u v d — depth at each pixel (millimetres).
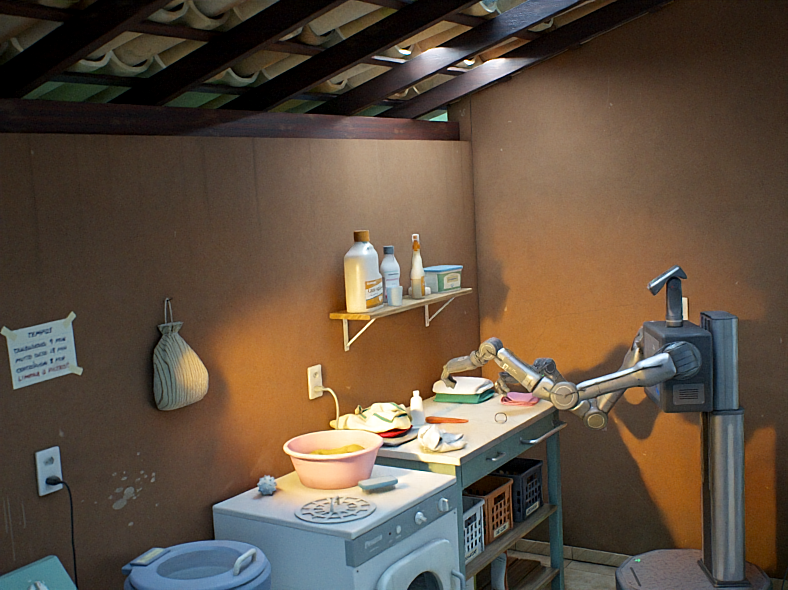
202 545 2909
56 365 2693
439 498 3273
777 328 4143
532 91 4577
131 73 3015
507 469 4375
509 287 4762
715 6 4112
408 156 4266
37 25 2602
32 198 2619
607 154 4429
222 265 3261
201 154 3167
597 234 4500
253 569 2716
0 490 2550
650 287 3731
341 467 3245
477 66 4274
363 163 3968
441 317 4540
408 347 4292
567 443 4705
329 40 3376
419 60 3753
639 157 4356
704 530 3910
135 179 2929
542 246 4647
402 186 4228
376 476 3404
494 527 3920
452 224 4616
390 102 4349
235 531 3135
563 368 4668
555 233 4605
